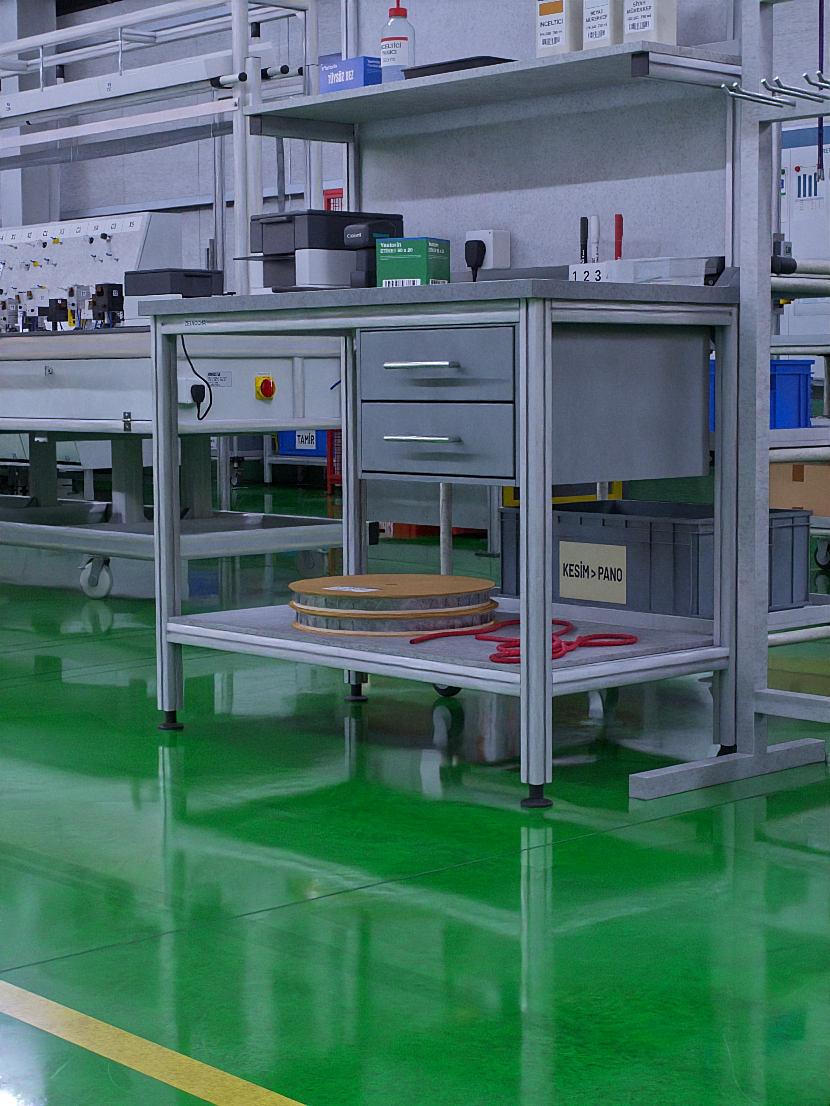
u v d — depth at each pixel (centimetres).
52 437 688.6
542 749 346.1
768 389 367.7
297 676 500.4
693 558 419.3
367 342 370.8
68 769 383.2
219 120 955.9
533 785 347.4
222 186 959.6
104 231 1213.6
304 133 441.2
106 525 705.6
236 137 669.3
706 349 375.7
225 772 379.3
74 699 466.9
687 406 373.0
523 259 416.4
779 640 415.7
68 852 316.1
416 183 438.7
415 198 439.2
